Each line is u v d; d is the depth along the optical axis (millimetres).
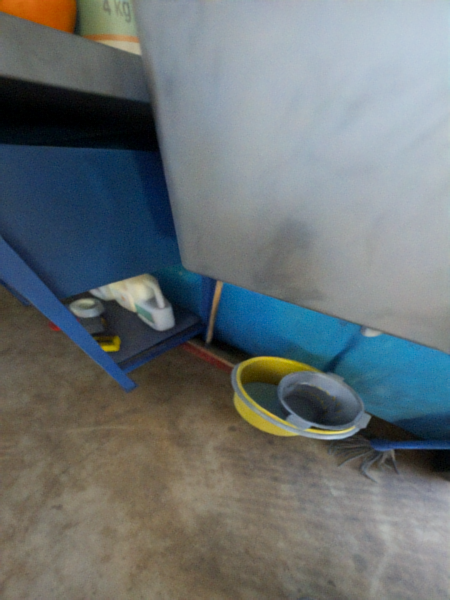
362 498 561
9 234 313
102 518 527
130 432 697
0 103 271
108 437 684
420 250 109
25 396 805
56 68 206
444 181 88
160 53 113
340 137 96
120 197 378
